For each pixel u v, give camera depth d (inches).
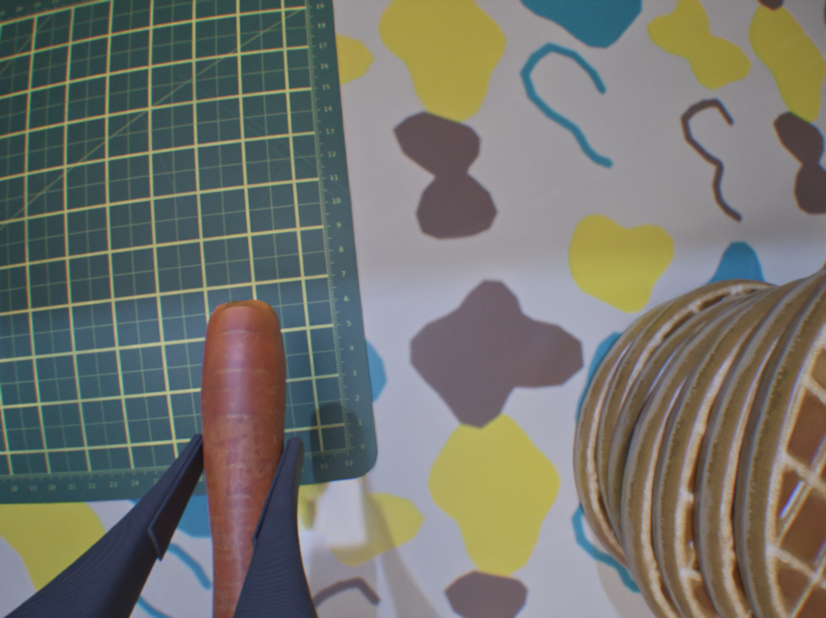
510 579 11.64
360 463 11.27
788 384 6.32
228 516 6.23
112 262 10.85
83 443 10.64
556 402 11.87
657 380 9.86
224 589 6.05
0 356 10.48
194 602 10.88
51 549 10.55
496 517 11.65
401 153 11.70
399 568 11.39
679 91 12.50
